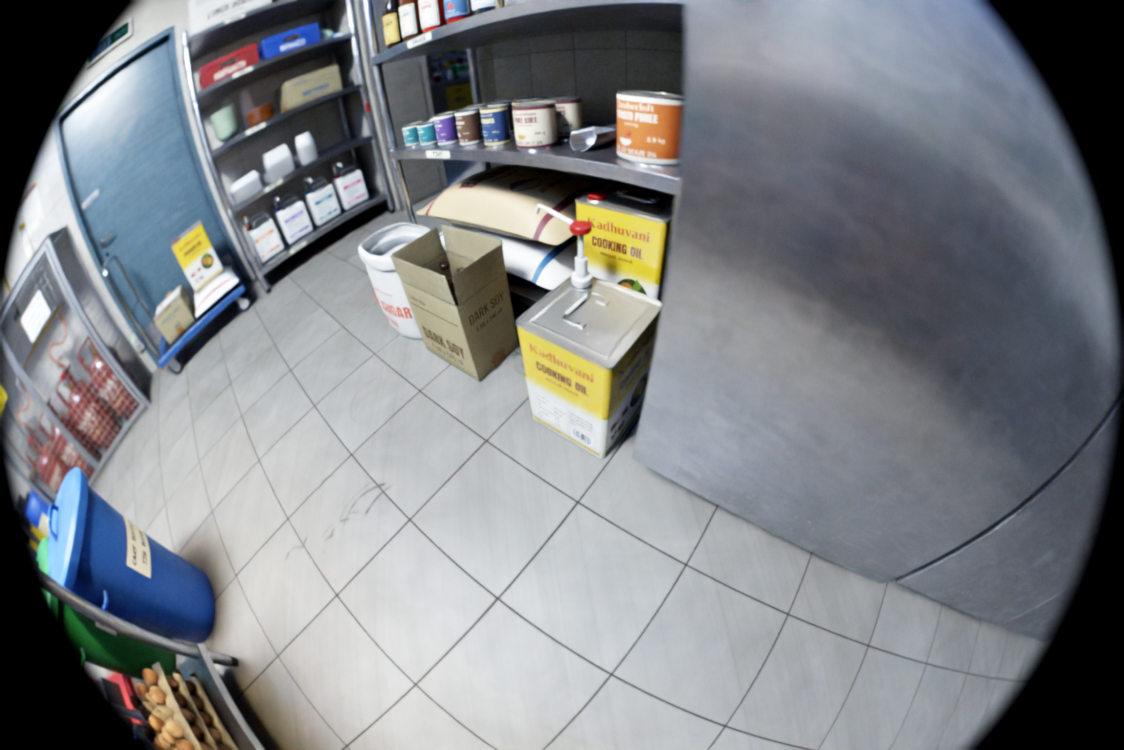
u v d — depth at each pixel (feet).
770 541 2.309
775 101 0.689
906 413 0.934
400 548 2.458
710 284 1.263
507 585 2.279
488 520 2.639
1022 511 0.507
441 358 3.856
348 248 6.176
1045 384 0.341
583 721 1.541
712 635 1.889
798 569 2.098
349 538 2.482
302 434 3.217
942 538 0.968
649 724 1.478
